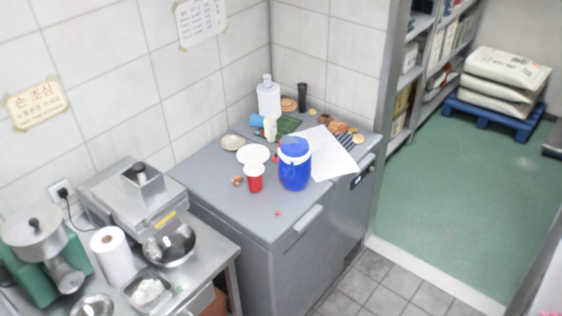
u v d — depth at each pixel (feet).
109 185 5.742
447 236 9.740
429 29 10.124
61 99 5.491
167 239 6.256
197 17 6.661
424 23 9.670
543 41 11.985
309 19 7.403
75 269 5.055
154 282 5.777
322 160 7.068
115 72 5.955
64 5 5.078
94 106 5.913
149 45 6.208
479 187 10.897
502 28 12.501
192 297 5.732
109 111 6.129
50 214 4.772
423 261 9.246
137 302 5.396
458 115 13.310
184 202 5.751
